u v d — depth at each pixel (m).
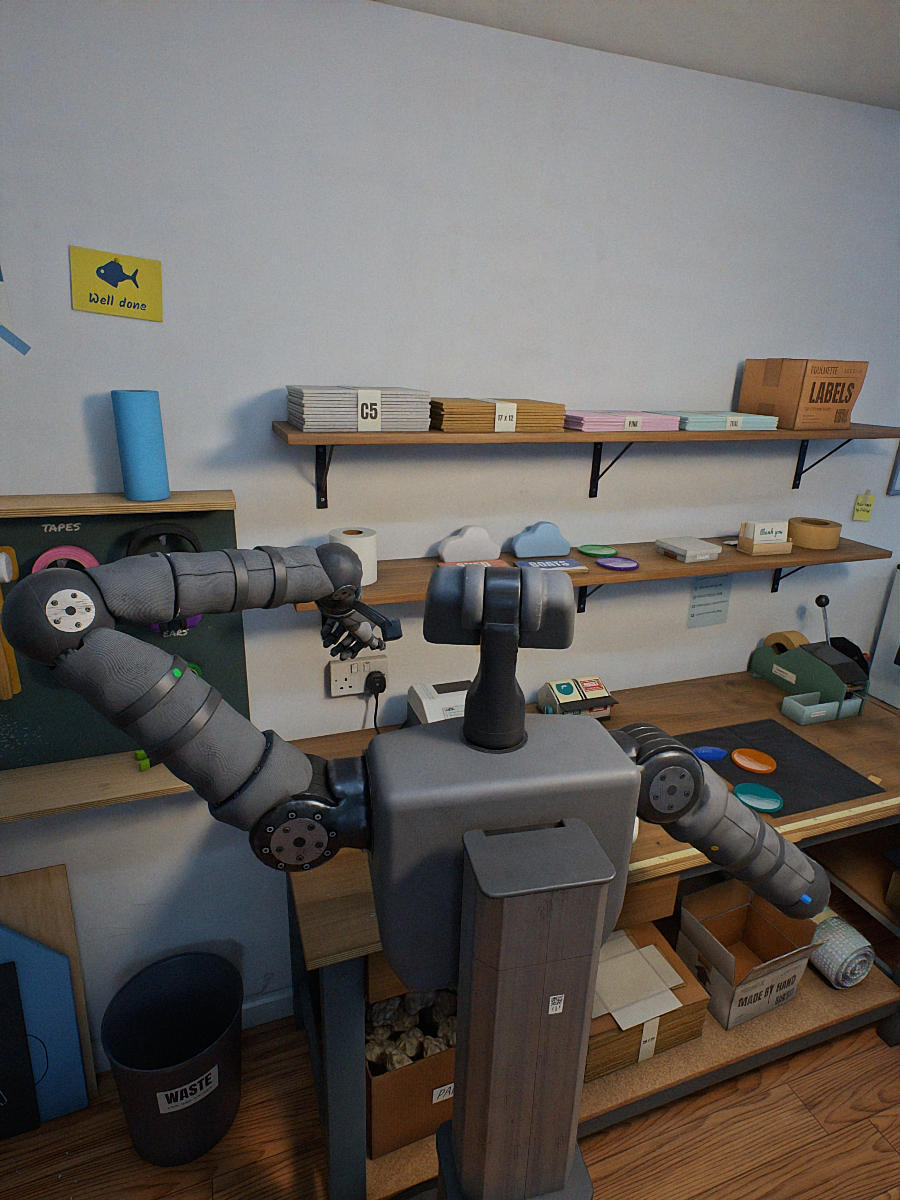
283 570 0.778
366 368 1.459
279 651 1.600
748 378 1.730
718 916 1.916
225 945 1.819
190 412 1.369
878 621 2.312
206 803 1.663
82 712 1.459
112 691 0.649
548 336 1.578
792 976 1.795
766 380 1.678
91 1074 1.717
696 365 1.740
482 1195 0.739
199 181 1.251
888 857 2.344
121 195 1.218
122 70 1.165
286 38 1.228
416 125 1.343
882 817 1.488
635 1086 1.600
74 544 1.347
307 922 1.133
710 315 1.707
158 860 1.669
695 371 1.745
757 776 1.582
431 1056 1.406
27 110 1.141
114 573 0.668
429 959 0.750
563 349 1.601
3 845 1.525
